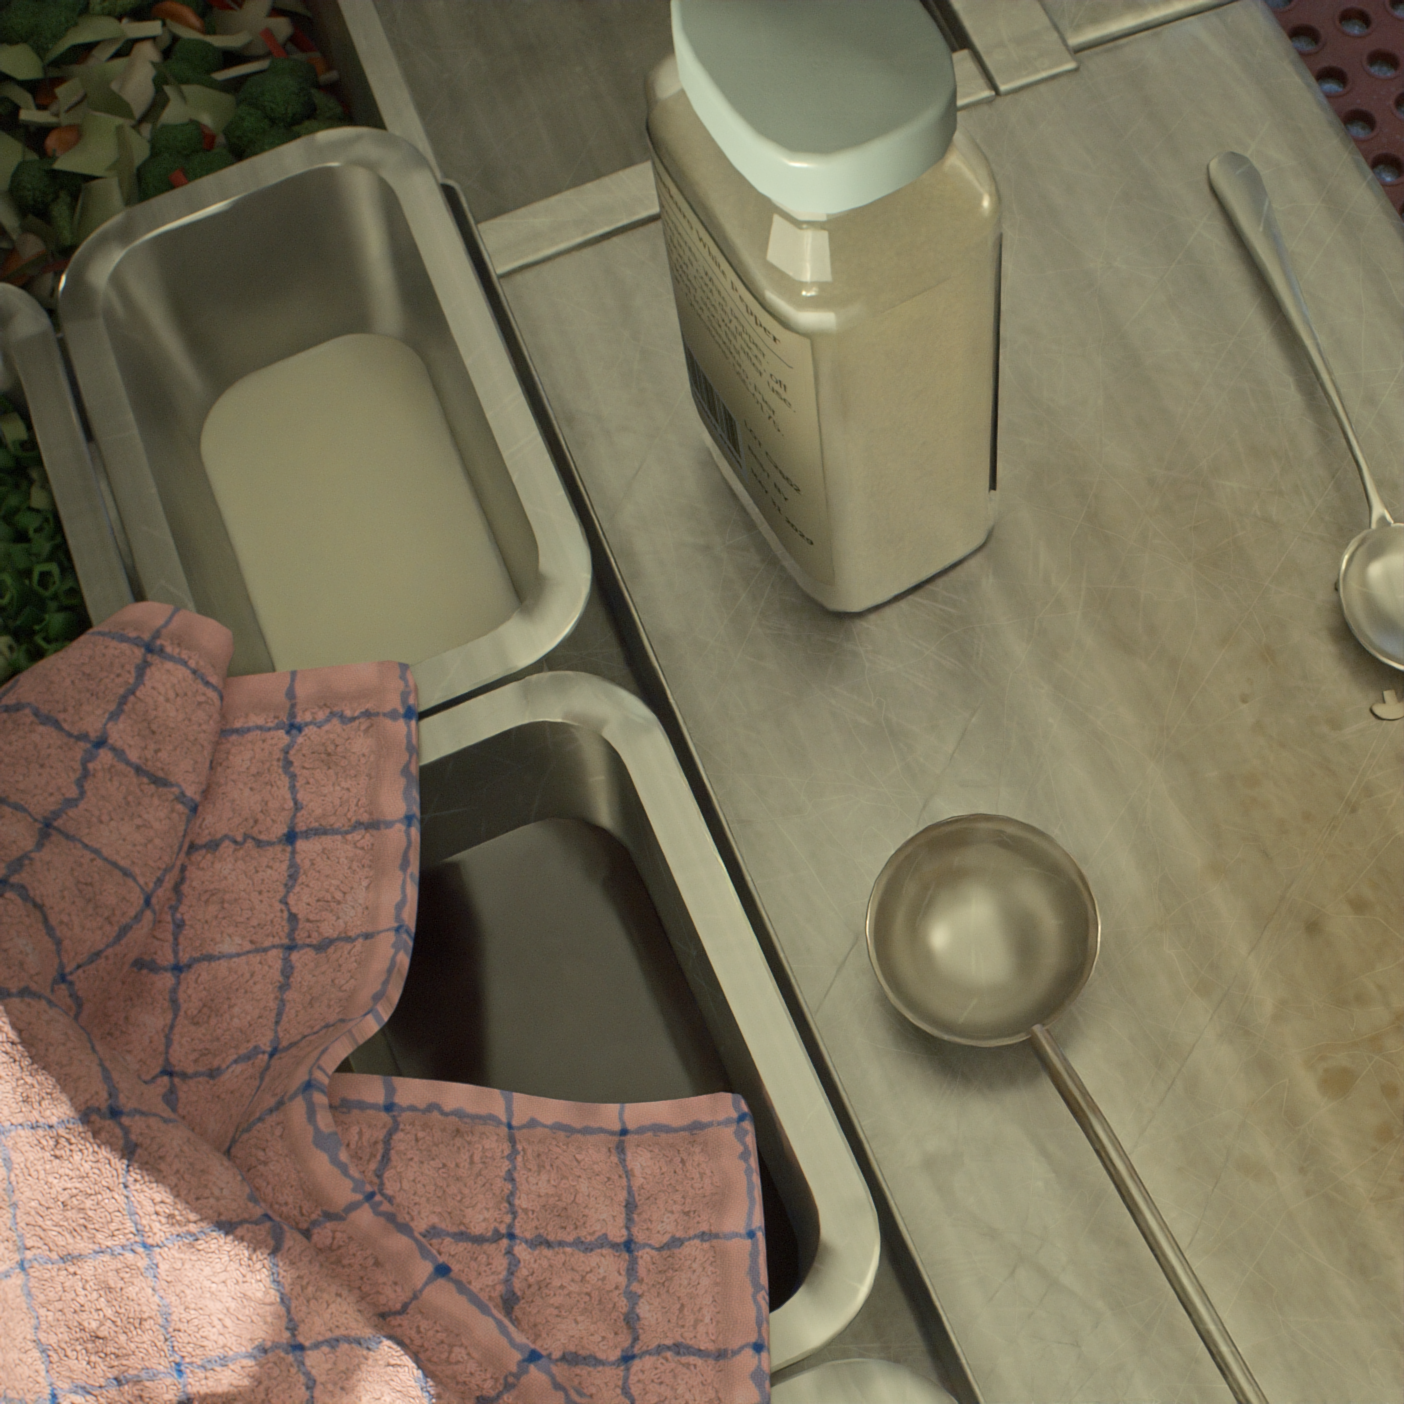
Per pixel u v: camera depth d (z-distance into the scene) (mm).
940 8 829
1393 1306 679
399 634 681
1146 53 818
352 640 680
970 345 643
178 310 670
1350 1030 705
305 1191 524
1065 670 739
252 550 688
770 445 672
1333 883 720
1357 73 1906
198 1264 505
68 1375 501
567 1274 556
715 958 582
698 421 761
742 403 675
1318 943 714
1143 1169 689
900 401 646
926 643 739
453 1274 540
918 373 639
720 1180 572
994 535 753
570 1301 553
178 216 645
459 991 622
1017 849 696
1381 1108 698
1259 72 818
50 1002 510
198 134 825
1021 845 694
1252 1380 635
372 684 596
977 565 749
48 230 816
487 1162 557
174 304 667
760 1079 573
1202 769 730
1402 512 762
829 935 707
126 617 584
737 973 581
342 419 704
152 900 556
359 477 697
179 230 647
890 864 679
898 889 692
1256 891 718
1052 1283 677
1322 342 782
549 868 634
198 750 575
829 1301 556
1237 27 824
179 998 567
